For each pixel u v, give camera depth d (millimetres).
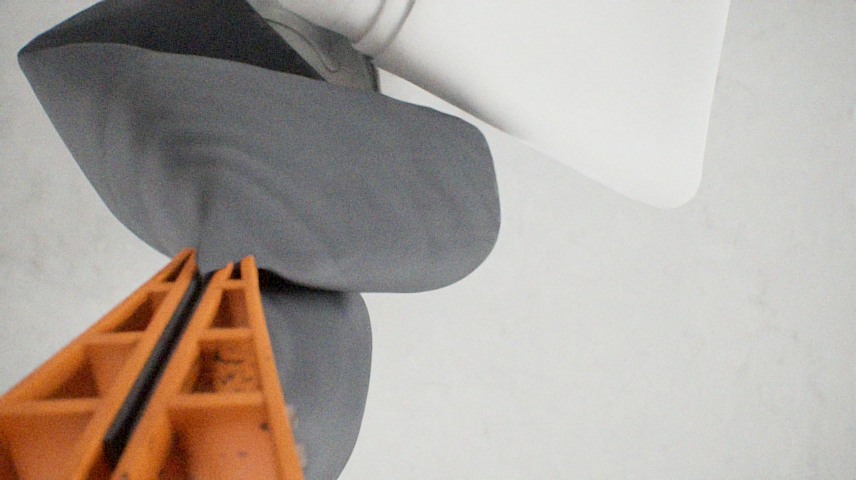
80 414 78
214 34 172
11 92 266
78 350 91
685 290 290
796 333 294
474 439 284
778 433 295
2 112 266
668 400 291
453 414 283
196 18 171
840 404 297
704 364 291
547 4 173
